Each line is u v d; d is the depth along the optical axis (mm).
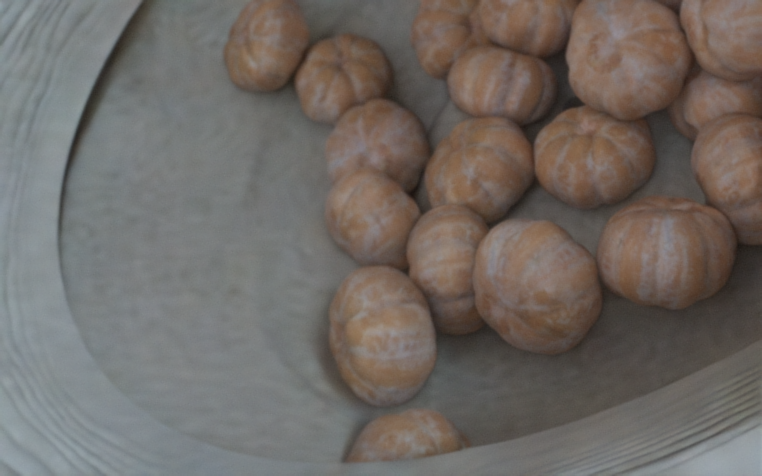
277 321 359
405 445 276
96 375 221
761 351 176
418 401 338
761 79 354
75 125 296
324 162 426
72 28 308
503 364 358
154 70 371
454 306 337
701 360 329
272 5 373
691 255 302
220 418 290
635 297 312
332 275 391
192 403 290
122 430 199
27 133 277
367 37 456
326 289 384
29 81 287
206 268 353
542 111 398
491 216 373
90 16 316
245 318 346
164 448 195
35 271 244
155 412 275
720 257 313
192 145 380
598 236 381
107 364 280
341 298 305
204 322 331
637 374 336
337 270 394
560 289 306
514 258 303
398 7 463
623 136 355
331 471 186
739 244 375
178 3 382
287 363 338
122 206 337
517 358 361
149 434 201
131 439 196
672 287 305
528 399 336
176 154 371
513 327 316
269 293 369
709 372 180
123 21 328
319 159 426
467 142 365
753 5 300
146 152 358
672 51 335
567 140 356
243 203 387
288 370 332
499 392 343
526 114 390
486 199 364
